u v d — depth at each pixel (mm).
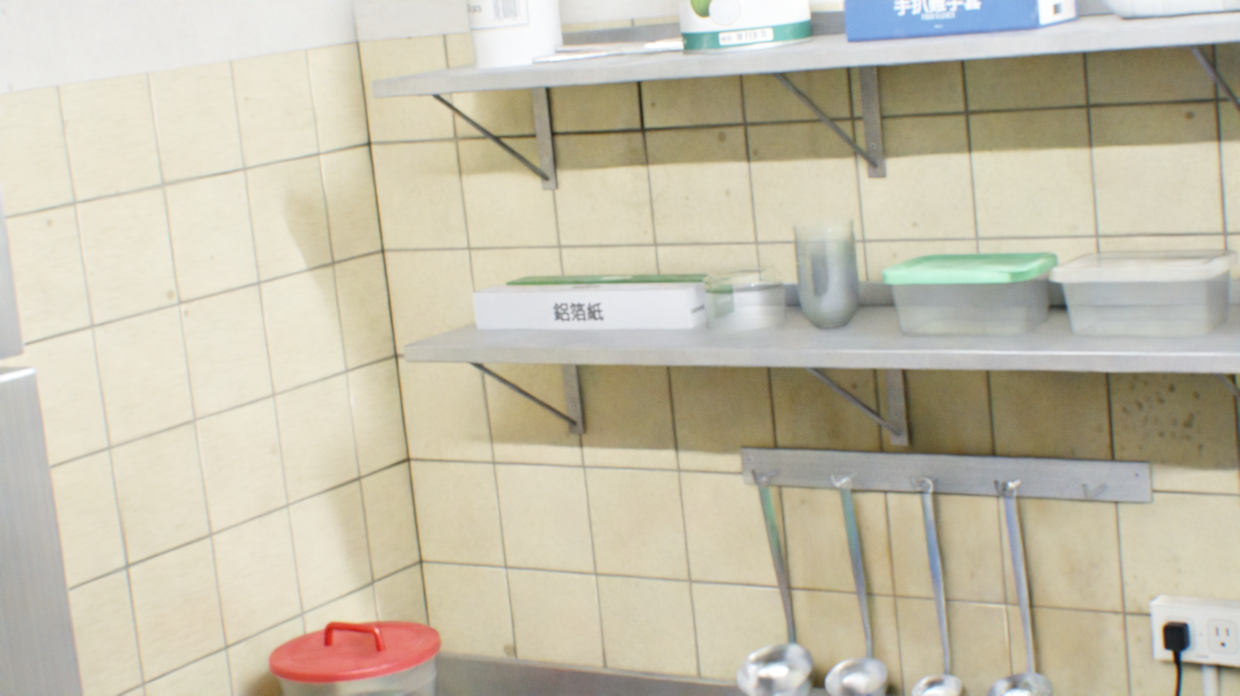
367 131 3353
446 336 3065
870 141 2916
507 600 3383
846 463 3021
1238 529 2758
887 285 2935
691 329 2919
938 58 2542
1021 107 2804
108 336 2938
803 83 2958
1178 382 2763
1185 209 2718
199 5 3069
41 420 1854
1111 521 2844
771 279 3039
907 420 2970
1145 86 2715
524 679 3351
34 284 2837
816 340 2751
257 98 3162
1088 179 2776
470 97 3245
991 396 2900
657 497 3204
